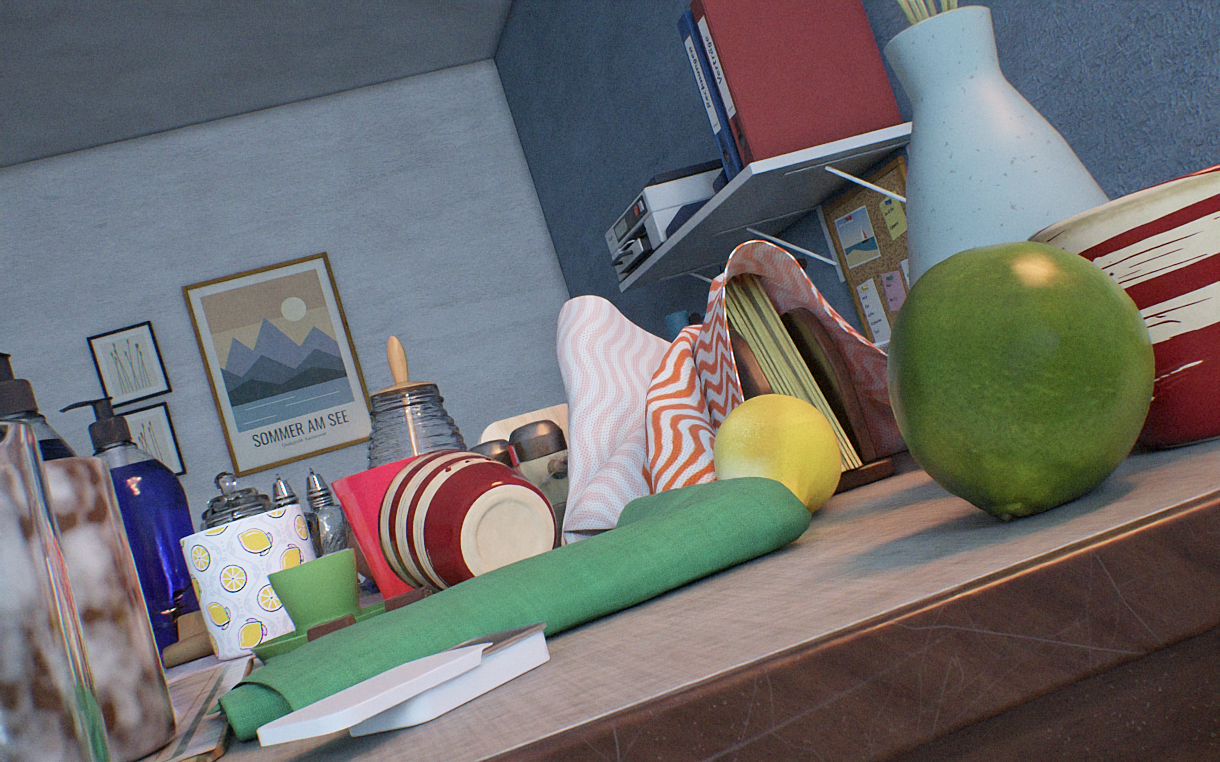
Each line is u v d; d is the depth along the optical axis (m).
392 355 0.930
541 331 4.895
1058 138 0.465
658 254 2.686
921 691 0.258
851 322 2.661
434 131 4.911
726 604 0.352
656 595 0.415
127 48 3.907
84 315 4.537
